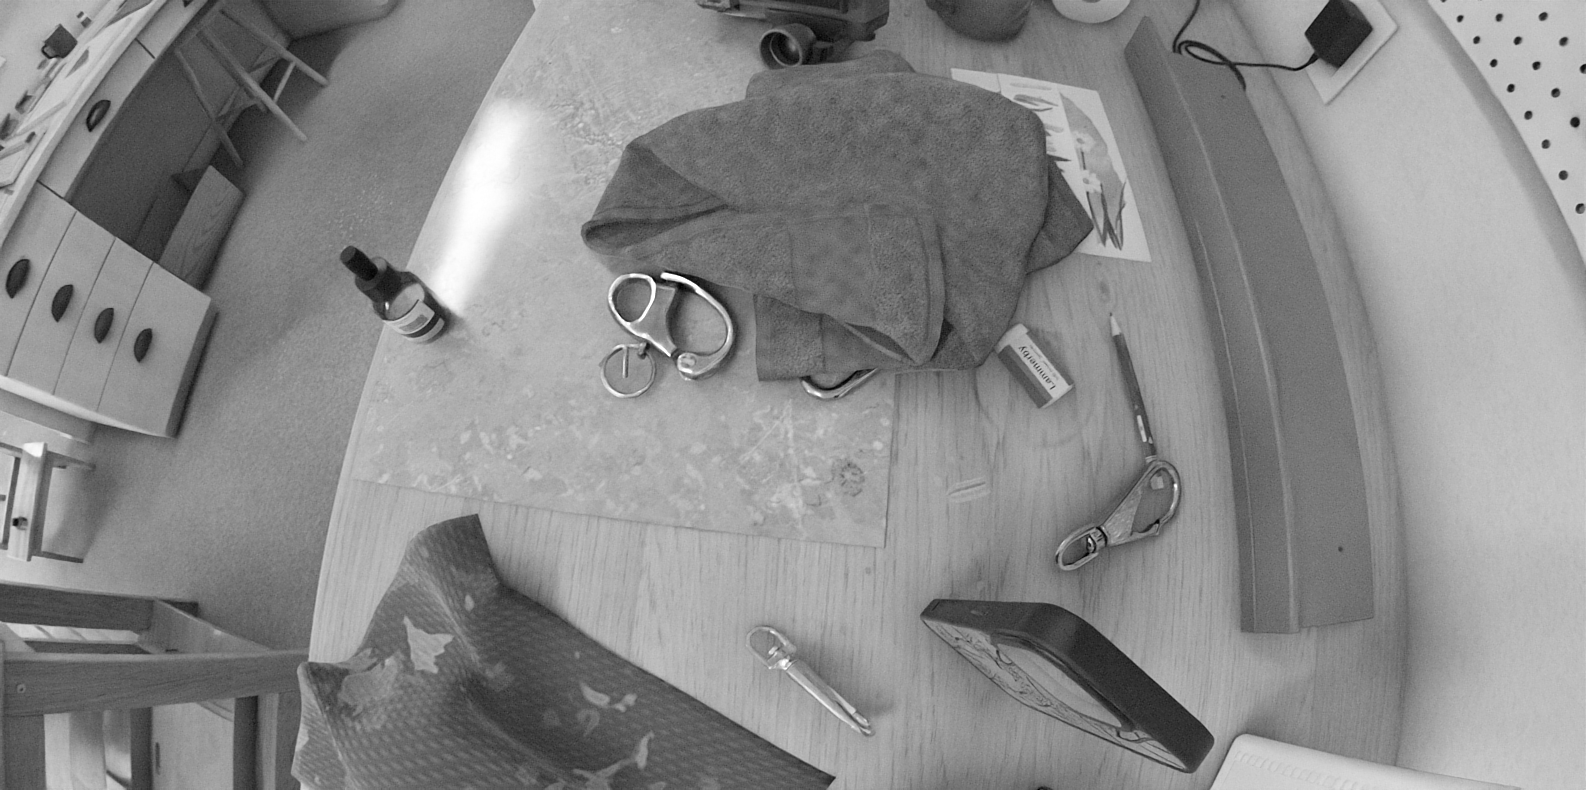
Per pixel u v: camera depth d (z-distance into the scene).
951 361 0.299
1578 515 0.149
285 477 1.196
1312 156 0.390
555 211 0.350
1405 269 0.298
